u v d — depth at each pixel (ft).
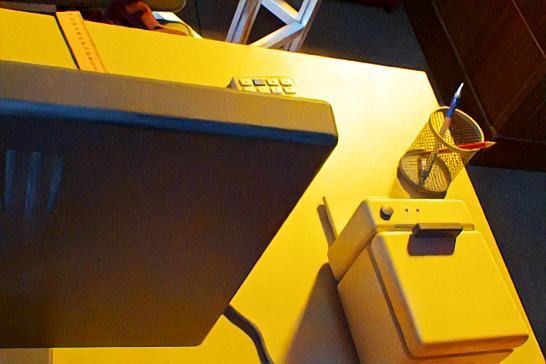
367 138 3.542
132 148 1.285
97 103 1.215
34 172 1.300
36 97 1.178
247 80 3.432
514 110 7.111
